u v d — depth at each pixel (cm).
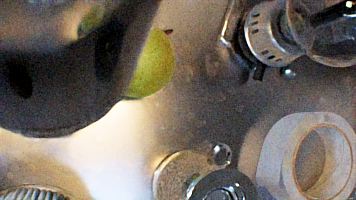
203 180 26.5
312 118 35.7
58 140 32.2
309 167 40.6
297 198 34.7
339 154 39.0
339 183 37.5
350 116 43.0
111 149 33.7
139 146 34.6
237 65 38.3
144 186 34.5
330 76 42.3
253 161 38.3
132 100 34.6
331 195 36.5
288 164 34.5
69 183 32.3
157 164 35.0
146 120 34.9
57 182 32.0
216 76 37.5
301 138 35.1
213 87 37.3
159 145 35.2
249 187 27.6
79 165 32.7
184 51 36.5
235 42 38.4
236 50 38.4
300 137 35.1
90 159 33.0
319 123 36.0
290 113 40.1
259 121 38.8
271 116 39.3
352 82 43.4
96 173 33.1
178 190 29.6
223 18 38.1
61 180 32.1
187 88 36.4
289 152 34.6
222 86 37.6
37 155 31.5
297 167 40.1
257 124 38.7
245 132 38.2
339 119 36.8
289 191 34.4
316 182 40.9
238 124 38.0
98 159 33.3
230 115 37.7
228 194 28.3
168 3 36.2
